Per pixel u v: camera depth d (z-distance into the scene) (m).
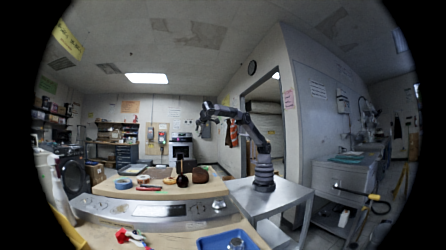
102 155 3.351
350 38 1.317
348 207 0.933
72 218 0.132
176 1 1.068
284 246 0.706
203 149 4.646
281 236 0.787
